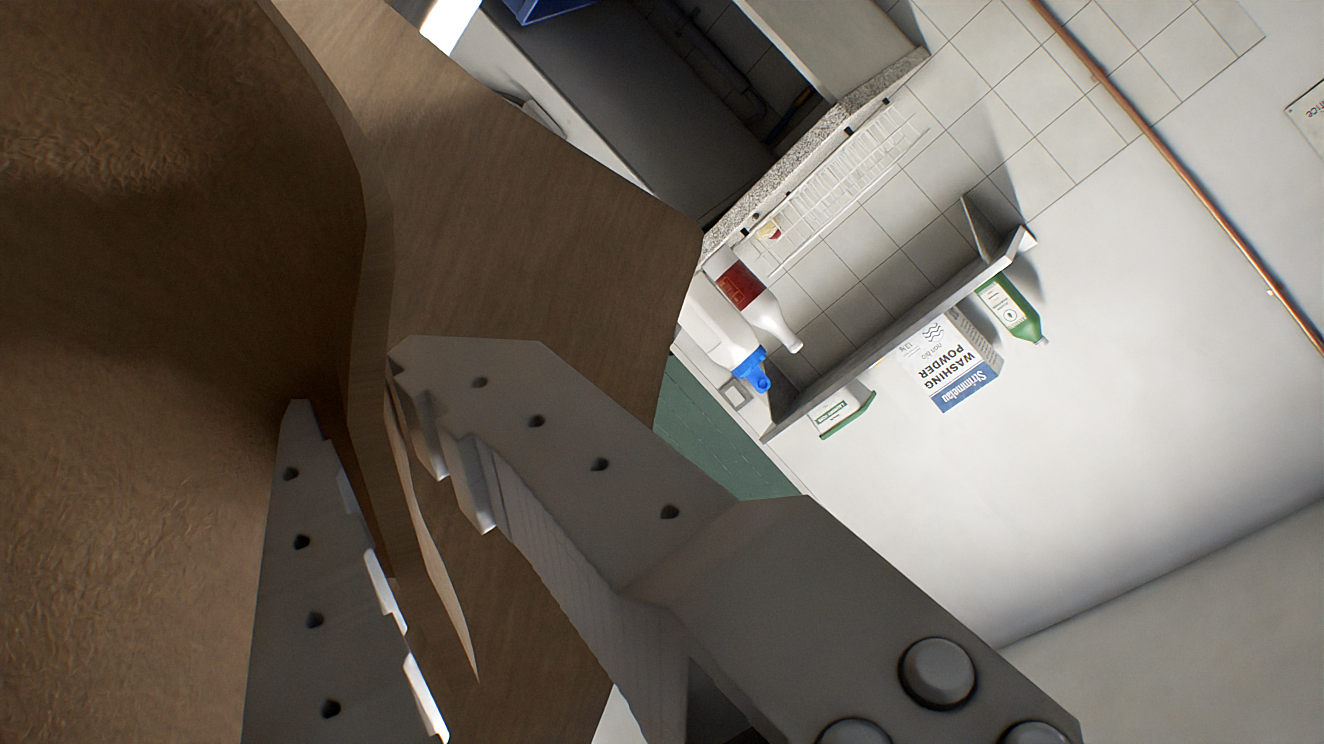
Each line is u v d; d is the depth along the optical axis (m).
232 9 0.068
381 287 0.096
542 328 0.194
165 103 0.072
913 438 2.717
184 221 0.085
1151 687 2.183
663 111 2.277
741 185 2.310
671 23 2.479
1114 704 2.242
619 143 2.093
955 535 2.800
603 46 2.273
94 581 0.095
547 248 0.190
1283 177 1.960
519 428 0.105
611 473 0.100
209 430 0.107
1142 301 2.236
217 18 0.068
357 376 0.100
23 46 0.060
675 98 2.344
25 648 0.086
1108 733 2.169
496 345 0.116
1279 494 2.276
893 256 2.491
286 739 0.080
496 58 2.085
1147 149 2.076
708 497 0.097
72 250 0.079
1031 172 2.224
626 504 0.097
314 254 0.096
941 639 0.075
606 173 0.198
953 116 2.252
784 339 2.100
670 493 0.097
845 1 2.082
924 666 0.072
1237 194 2.024
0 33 0.058
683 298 0.227
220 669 0.117
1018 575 2.759
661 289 0.221
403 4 0.232
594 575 0.093
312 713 0.081
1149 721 2.089
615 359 0.213
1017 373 2.477
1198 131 2.006
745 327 2.184
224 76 0.073
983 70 2.169
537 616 0.197
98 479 0.093
